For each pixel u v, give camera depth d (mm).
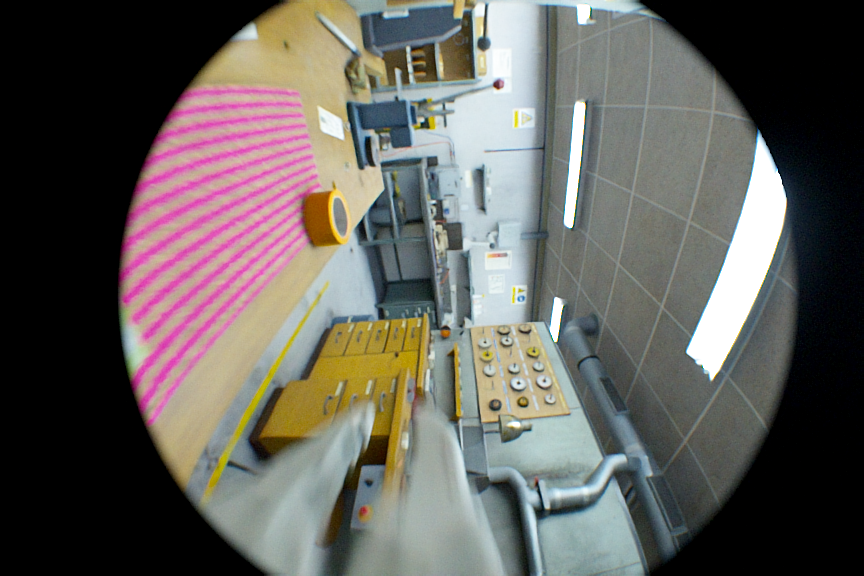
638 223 2054
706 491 1408
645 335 2074
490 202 4030
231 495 56
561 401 2161
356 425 96
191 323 270
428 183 3449
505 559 1367
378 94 3282
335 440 83
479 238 4301
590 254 2901
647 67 1665
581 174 2820
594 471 1719
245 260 363
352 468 1548
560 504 1498
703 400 1506
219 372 307
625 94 1974
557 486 1669
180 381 247
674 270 1715
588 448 1852
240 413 1398
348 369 2028
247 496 57
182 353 254
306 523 63
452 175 3408
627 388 2354
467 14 2866
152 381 213
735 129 1120
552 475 1727
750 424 1154
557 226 3779
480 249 4394
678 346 1720
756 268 1057
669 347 1808
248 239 371
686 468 1618
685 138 1479
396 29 1367
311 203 529
